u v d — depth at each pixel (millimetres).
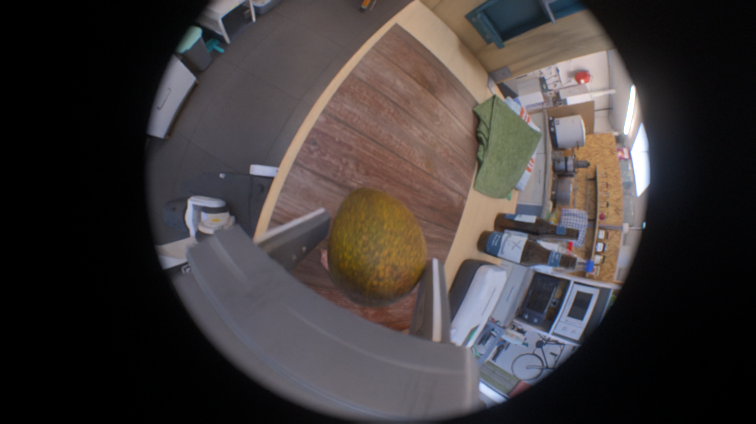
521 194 1297
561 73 1894
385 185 205
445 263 269
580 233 896
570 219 1040
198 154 515
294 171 149
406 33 230
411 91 230
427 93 248
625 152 660
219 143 603
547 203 1022
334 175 172
